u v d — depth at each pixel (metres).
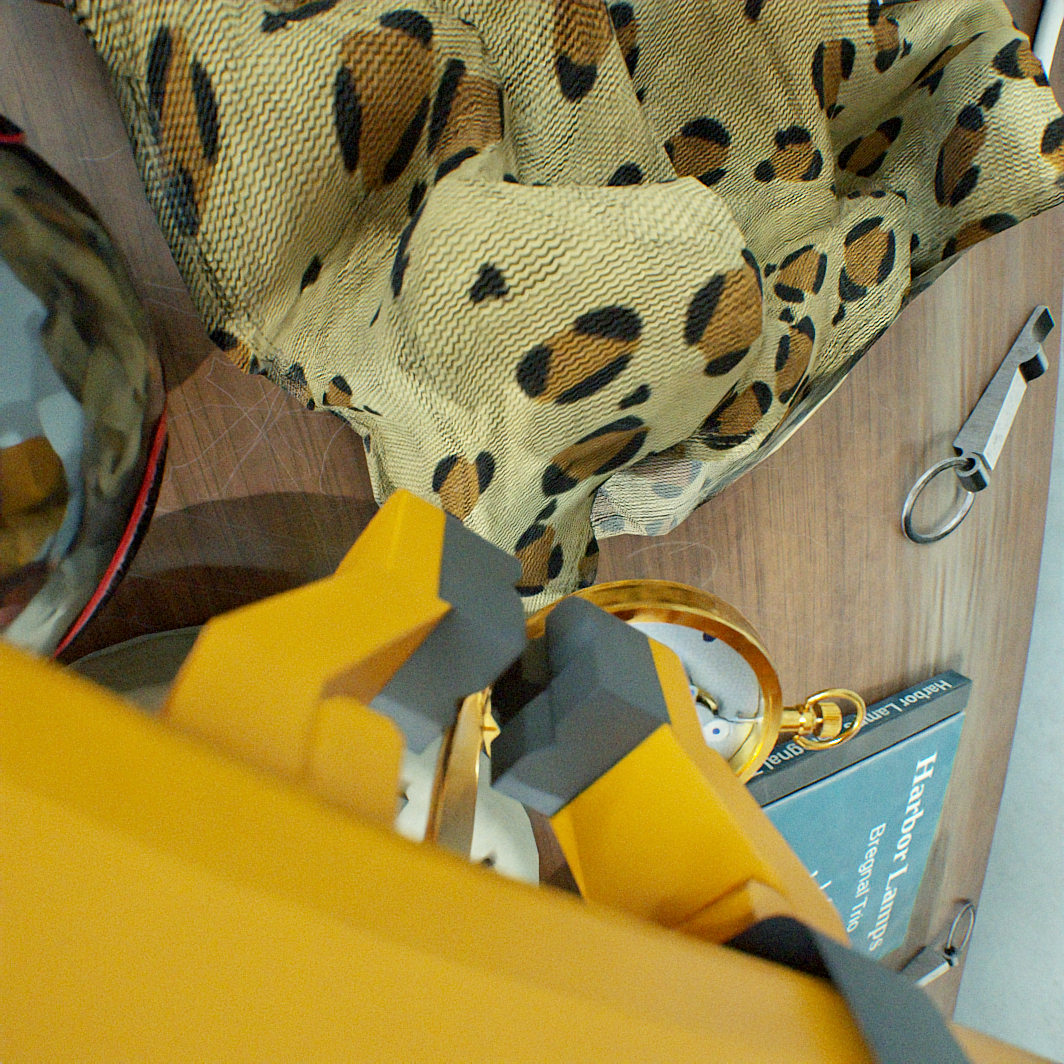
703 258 0.089
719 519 0.184
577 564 0.134
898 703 0.234
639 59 0.113
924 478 0.202
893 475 0.206
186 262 0.094
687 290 0.091
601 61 0.095
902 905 0.276
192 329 0.125
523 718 0.077
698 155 0.132
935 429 0.208
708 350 0.100
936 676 0.246
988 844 0.317
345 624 0.050
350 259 0.106
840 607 0.213
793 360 0.126
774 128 0.124
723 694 0.102
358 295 0.109
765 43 0.109
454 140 0.098
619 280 0.088
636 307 0.091
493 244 0.085
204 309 0.099
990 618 0.253
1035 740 0.307
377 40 0.082
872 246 0.134
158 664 0.125
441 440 0.116
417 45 0.085
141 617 0.136
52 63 0.103
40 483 0.064
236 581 0.142
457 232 0.085
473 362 0.098
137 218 0.115
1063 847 0.306
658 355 0.098
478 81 0.095
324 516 0.145
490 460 0.114
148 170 0.085
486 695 0.101
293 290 0.102
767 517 0.190
